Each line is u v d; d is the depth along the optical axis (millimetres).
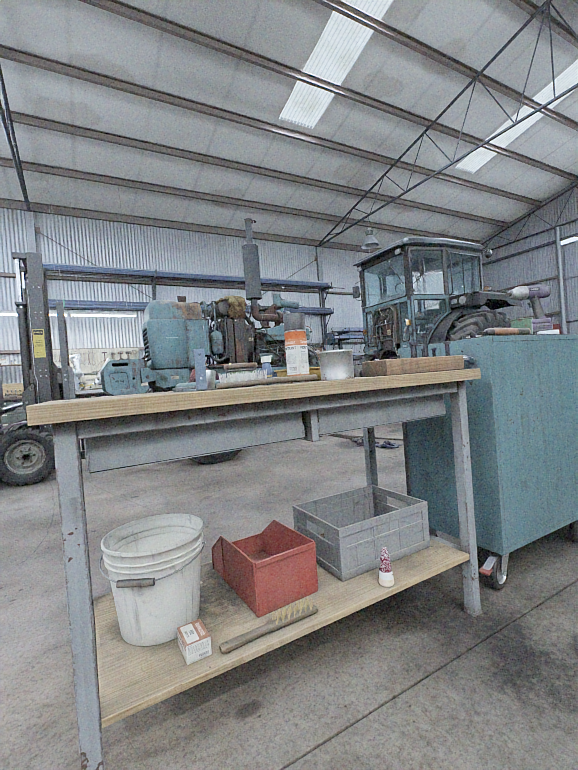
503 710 953
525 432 1499
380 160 8705
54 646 1326
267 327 5486
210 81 6353
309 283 11157
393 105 7463
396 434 5191
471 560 1314
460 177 10079
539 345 1563
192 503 2822
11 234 8108
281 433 1024
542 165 10154
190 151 7664
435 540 1443
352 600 1095
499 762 830
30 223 8180
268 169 8553
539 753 843
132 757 904
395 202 10385
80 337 8688
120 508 2832
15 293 8117
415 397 1272
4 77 5731
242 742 921
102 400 741
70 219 8650
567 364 1666
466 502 1310
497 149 9194
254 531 2208
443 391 1272
